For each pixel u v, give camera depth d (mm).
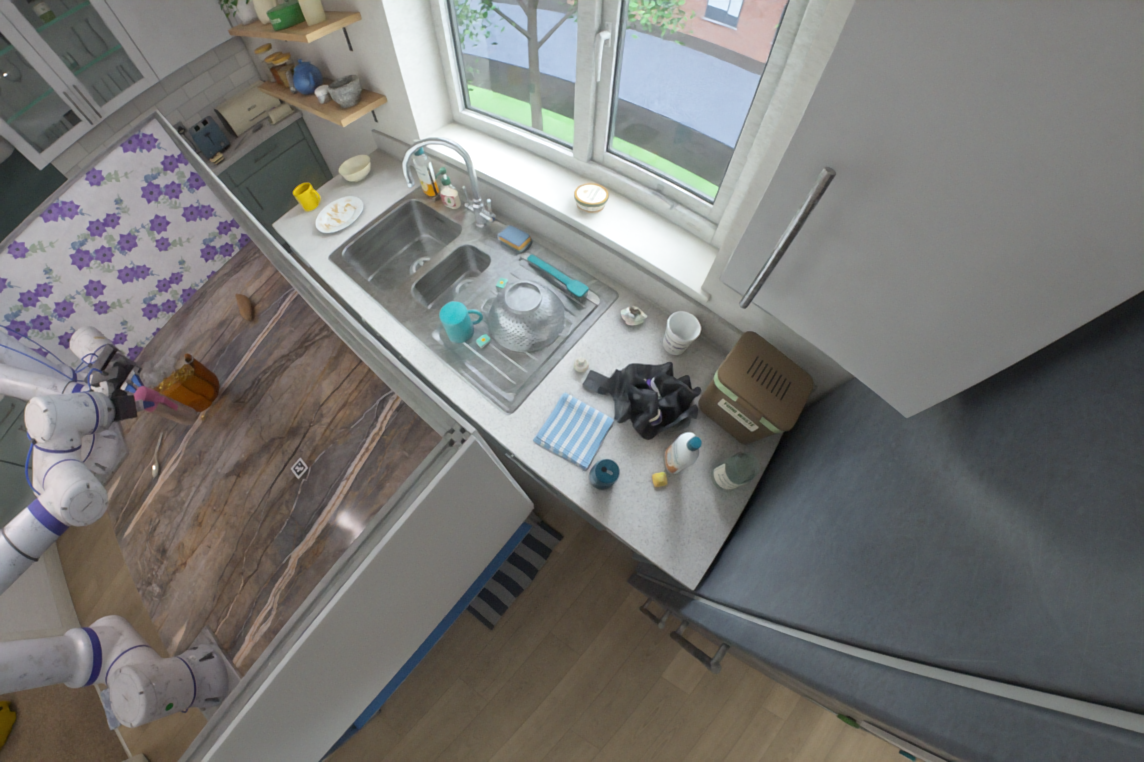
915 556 301
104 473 904
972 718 138
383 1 762
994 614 176
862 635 298
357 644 381
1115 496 126
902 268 286
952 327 280
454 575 640
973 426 318
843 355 413
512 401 967
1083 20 77
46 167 915
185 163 983
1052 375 227
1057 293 180
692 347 1054
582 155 1070
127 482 928
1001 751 107
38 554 312
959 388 312
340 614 287
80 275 805
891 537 358
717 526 849
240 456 1019
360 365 1177
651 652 1447
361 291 1109
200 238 1211
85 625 1143
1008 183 169
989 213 194
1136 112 81
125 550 823
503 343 1034
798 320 428
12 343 539
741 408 811
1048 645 123
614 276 1136
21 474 1064
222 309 1269
